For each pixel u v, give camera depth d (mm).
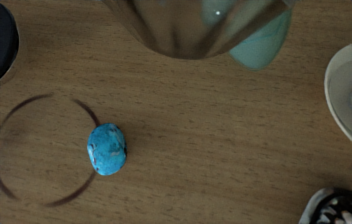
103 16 237
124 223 169
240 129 185
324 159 171
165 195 173
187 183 174
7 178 189
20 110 209
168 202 171
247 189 169
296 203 163
